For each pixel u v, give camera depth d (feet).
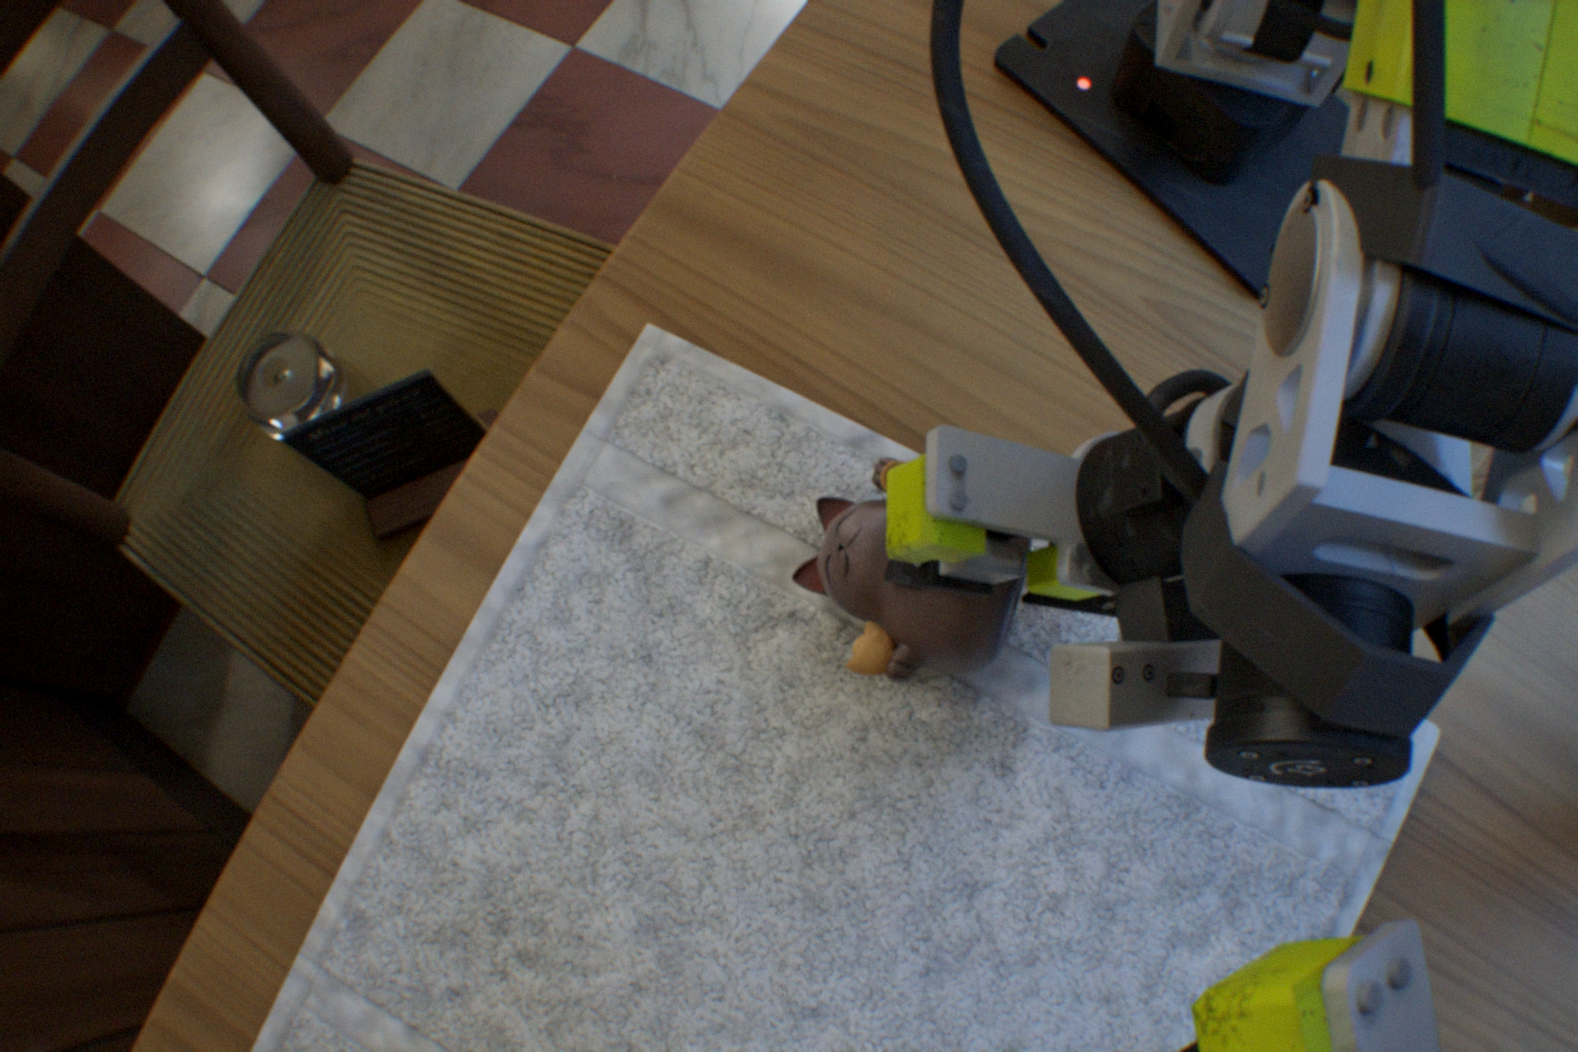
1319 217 0.742
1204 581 0.887
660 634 1.603
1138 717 1.107
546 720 1.585
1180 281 1.698
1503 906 1.493
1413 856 1.517
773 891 1.531
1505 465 0.852
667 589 1.615
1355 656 0.794
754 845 1.544
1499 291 0.668
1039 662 1.580
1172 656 1.133
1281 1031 0.557
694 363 1.679
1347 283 0.715
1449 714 1.555
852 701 1.578
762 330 1.700
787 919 1.523
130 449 3.460
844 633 1.596
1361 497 0.792
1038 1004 1.488
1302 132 1.714
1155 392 1.069
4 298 2.044
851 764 1.561
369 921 1.535
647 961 1.517
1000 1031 1.483
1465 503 0.790
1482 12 0.624
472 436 2.483
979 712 1.569
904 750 1.563
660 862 1.543
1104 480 1.173
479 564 1.645
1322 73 1.437
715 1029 1.496
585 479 1.650
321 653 2.567
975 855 1.532
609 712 1.585
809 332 1.697
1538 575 0.783
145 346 3.275
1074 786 1.545
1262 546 0.851
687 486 1.643
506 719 1.587
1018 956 1.502
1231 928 1.497
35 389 2.887
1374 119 0.732
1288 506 0.777
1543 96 0.640
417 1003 1.511
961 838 1.537
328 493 2.647
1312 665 0.824
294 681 2.560
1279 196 1.691
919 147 1.754
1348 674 0.801
